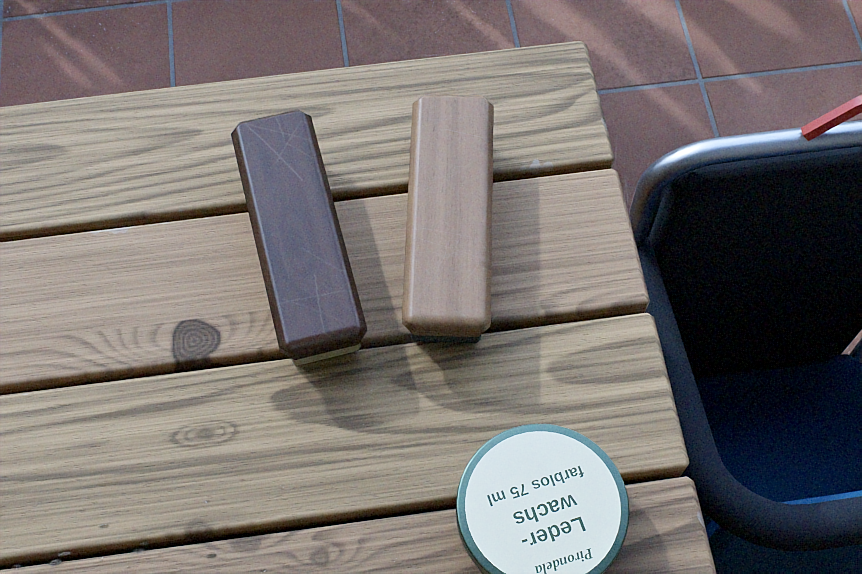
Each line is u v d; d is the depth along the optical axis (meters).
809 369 1.093
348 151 0.643
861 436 1.063
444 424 0.573
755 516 0.725
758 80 1.637
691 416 0.766
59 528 0.549
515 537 0.522
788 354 1.105
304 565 0.542
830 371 1.092
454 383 0.582
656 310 0.817
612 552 0.520
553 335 0.594
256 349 0.590
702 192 0.787
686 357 0.799
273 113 0.654
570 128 0.650
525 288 0.606
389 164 0.639
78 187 0.632
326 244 0.576
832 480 1.045
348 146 0.644
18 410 0.575
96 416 0.574
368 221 0.623
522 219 0.624
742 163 0.785
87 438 0.569
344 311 0.560
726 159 0.761
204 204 0.628
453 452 0.566
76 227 0.625
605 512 0.528
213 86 0.662
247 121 0.613
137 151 0.643
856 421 1.070
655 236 0.859
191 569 0.541
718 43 1.665
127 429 0.571
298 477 0.561
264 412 0.575
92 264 0.611
